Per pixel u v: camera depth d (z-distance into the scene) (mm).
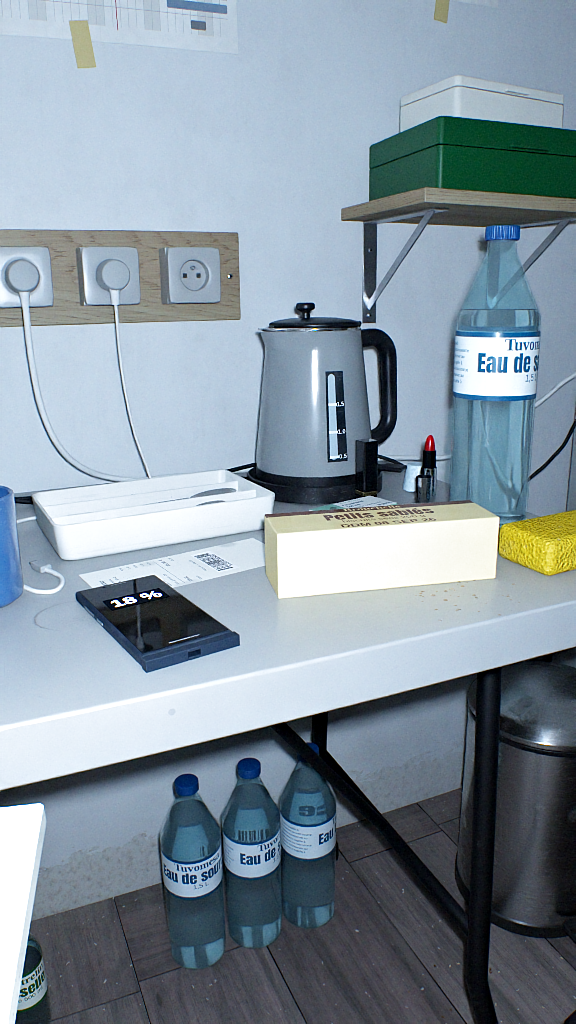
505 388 747
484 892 792
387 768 1408
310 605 606
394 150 1000
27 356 964
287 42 994
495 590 631
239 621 577
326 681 522
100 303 925
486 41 1113
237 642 534
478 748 759
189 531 764
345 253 1108
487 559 650
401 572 636
